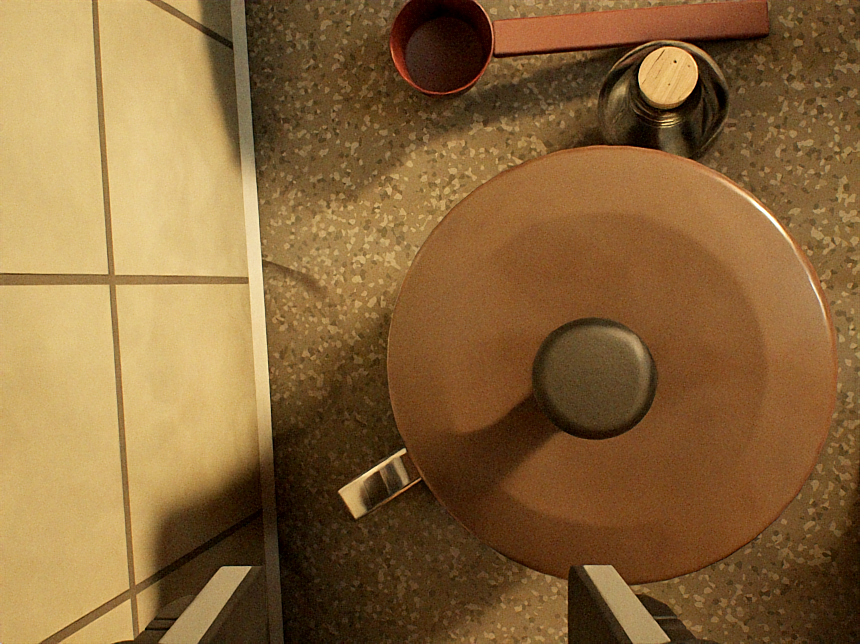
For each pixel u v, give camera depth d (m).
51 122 0.235
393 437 0.345
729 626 0.315
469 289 0.198
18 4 0.224
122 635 0.255
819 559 0.307
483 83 0.331
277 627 0.357
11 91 0.220
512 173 0.198
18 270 0.220
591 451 0.192
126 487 0.261
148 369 0.276
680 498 0.188
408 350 0.204
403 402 0.205
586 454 0.193
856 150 0.299
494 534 0.201
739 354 0.184
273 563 0.356
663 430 0.188
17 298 0.219
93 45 0.256
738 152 0.309
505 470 0.198
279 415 0.357
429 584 0.343
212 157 0.327
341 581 0.353
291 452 0.356
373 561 0.349
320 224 0.350
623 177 0.190
